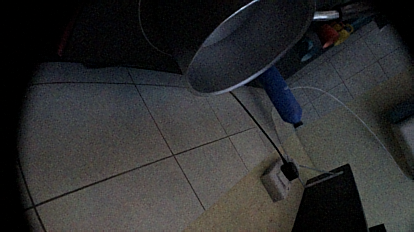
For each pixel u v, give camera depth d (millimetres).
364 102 921
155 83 365
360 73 890
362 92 908
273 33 258
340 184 622
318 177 815
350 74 914
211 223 322
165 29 186
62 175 181
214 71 284
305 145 1130
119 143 251
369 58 850
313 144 1106
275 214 501
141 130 289
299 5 195
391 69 810
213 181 361
